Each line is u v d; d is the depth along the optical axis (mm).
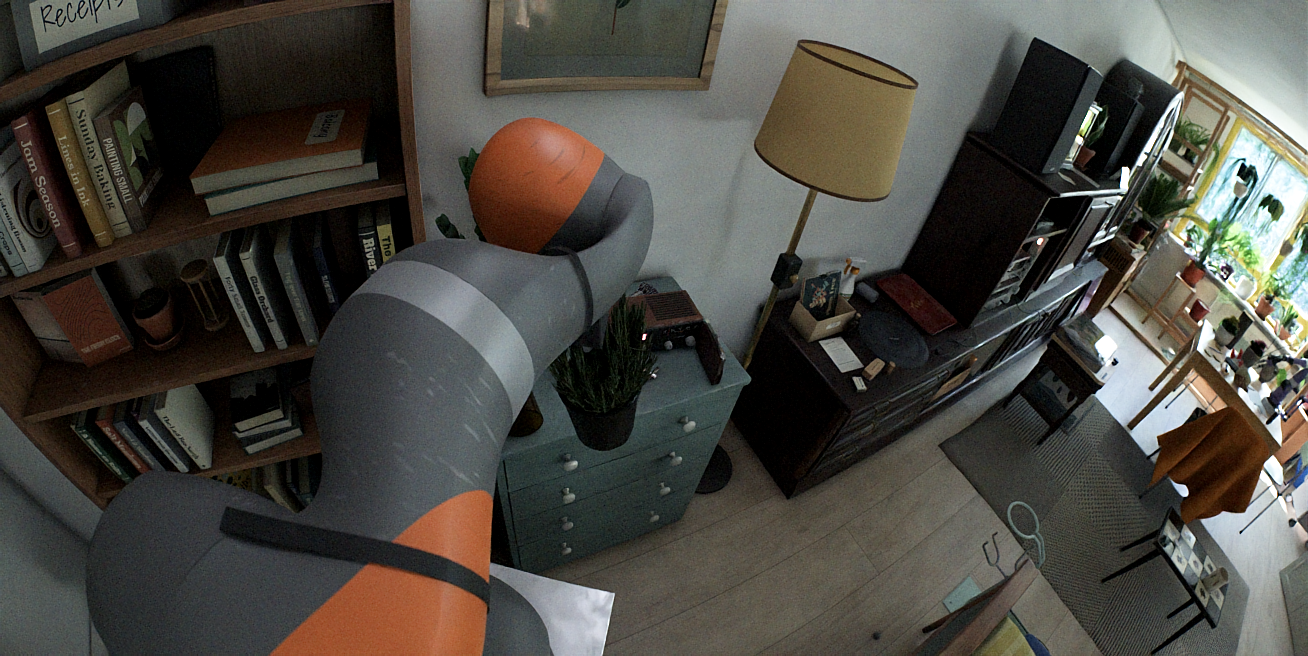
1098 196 1826
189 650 111
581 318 362
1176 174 2869
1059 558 1729
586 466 1150
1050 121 1399
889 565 1689
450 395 242
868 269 2033
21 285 357
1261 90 1754
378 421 213
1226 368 1842
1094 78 1271
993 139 1621
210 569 135
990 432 2279
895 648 1435
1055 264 2034
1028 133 1488
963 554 1743
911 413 2030
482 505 234
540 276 323
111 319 564
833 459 1863
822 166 940
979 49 1421
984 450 2181
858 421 1676
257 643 125
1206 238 2947
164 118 532
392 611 160
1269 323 2745
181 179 577
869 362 1661
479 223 420
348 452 202
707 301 1650
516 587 886
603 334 632
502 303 293
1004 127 1566
